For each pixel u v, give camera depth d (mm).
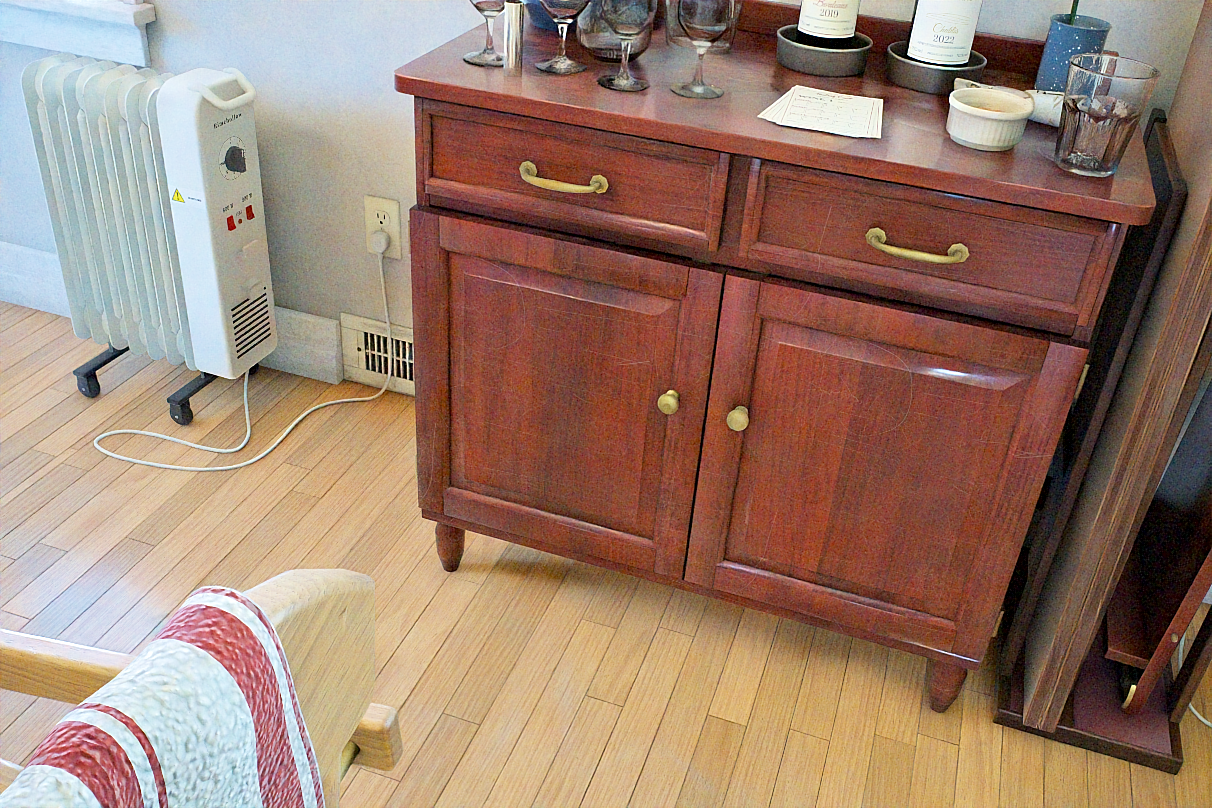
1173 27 1475
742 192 1295
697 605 1763
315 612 358
